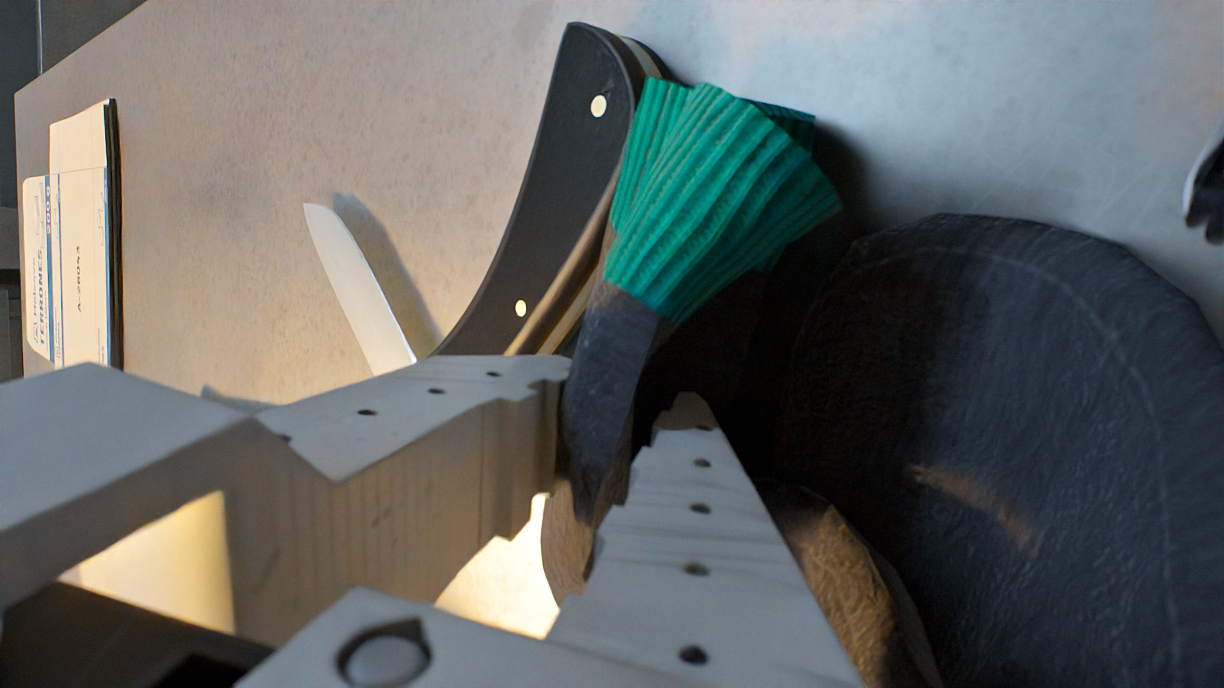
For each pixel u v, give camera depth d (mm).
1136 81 83
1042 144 90
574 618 50
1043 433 80
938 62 98
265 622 56
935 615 90
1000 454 85
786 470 108
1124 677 60
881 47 103
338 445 69
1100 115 85
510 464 89
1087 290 77
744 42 118
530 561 161
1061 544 73
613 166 122
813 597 55
